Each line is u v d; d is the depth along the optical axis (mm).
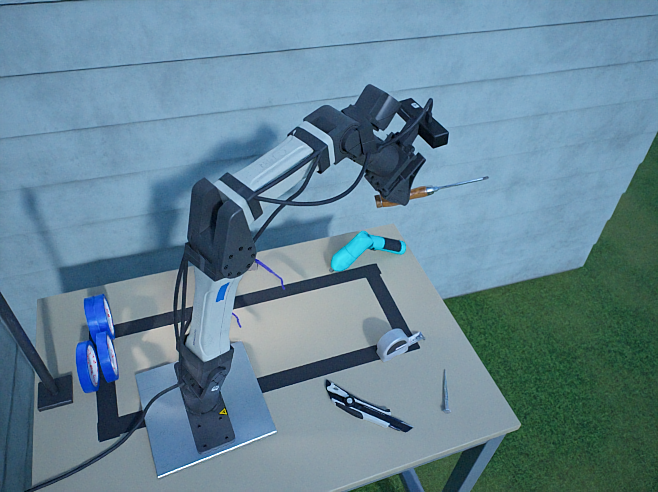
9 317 846
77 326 1140
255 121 1466
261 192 734
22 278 1596
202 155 1483
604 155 2039
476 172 1885
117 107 1314
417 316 1205
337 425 1013
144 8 1182
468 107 1663
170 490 915
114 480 922
